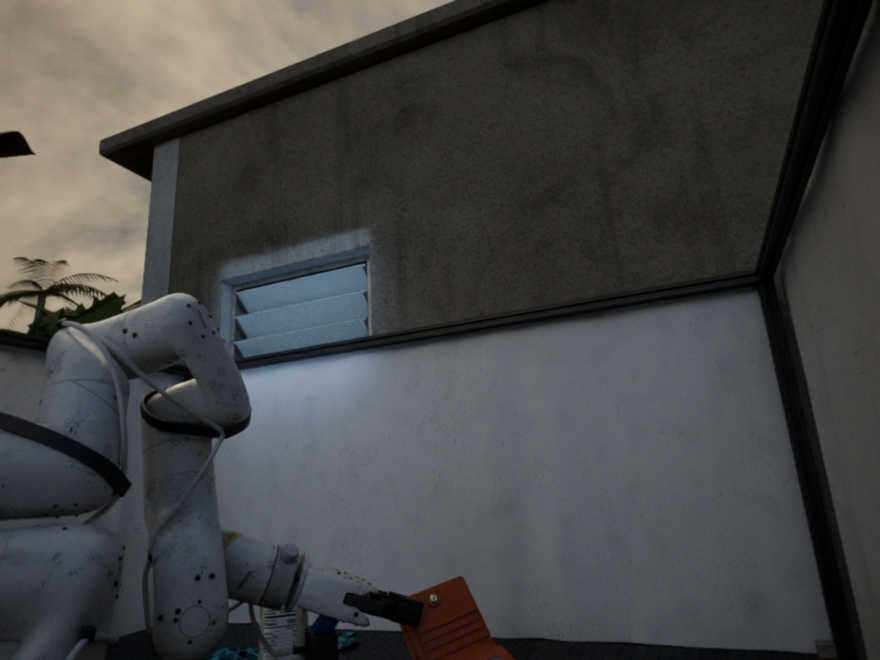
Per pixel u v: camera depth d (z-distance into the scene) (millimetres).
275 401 1771
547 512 1361
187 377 1893
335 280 1913
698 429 1270
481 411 1484
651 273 1441
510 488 1410
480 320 1502
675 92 1522
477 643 771
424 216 1751
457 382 1535
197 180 2204
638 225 1481
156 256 2200
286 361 1757
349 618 714
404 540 1500
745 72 1460
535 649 1228
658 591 1235
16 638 499
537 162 1638
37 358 1488
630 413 1340
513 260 1600
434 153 1789
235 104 2142
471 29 1840
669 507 1260
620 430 1342
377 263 1782
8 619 487
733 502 1215
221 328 1998
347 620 713
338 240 1863
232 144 2170
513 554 1372
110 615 539
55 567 505
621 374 1368
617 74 1600
